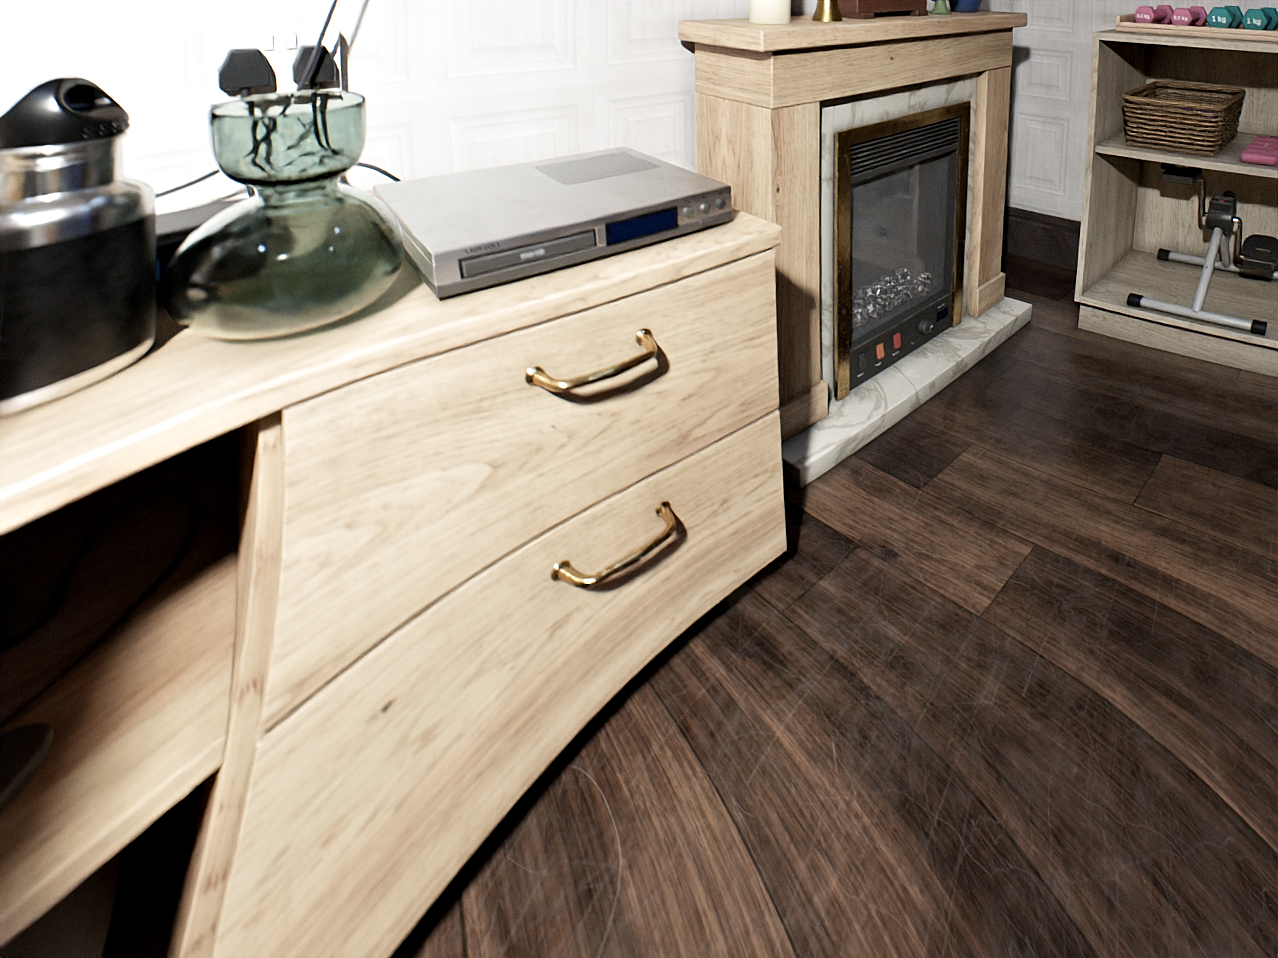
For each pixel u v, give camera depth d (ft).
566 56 3.580
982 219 5.671
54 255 1.268
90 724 1.461
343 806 1.515
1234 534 3.167
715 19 4.255
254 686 1.412
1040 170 7.344
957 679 2.426
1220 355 4.976
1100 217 5.785
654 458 2.217
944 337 5.301
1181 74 6.330
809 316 4.063
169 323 1.541
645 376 2.204
